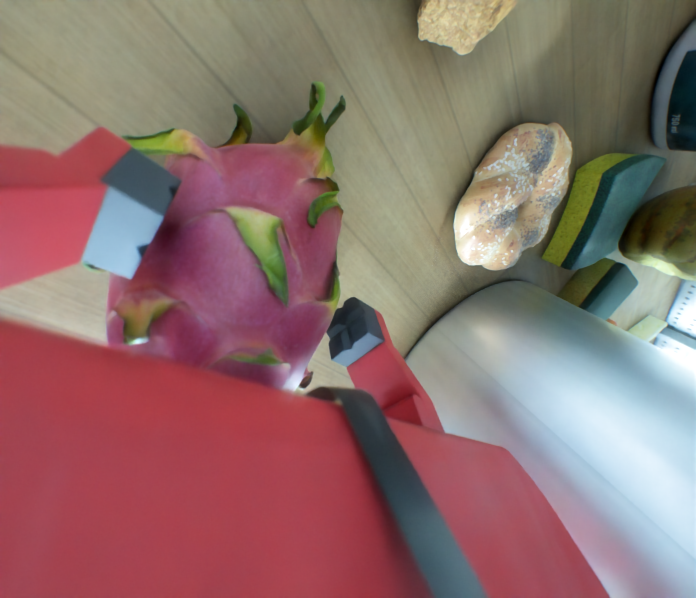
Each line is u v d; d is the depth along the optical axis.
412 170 0.152
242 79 0.102
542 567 0.058
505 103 0.155
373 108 0.127
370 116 0.128
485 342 0.201
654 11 0.167
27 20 0.076
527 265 0.256
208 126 0.105
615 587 0.119
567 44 0.153
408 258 0.185
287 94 0.110
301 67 0.107
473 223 0.169
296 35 0.102
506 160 0.156
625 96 0.195
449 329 0.222
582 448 0.143
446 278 0.214
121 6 0.082
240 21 0.094
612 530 0.125
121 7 0.082
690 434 0.130
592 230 0.220
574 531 0.134
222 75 0.099
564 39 0.151
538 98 0.163
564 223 0.237
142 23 0.085
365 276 0.177
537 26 0.140
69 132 0.090
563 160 0.161
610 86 0.184
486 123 0.157
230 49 0.096
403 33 0.116
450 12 0.105
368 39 0.112
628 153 0.232
